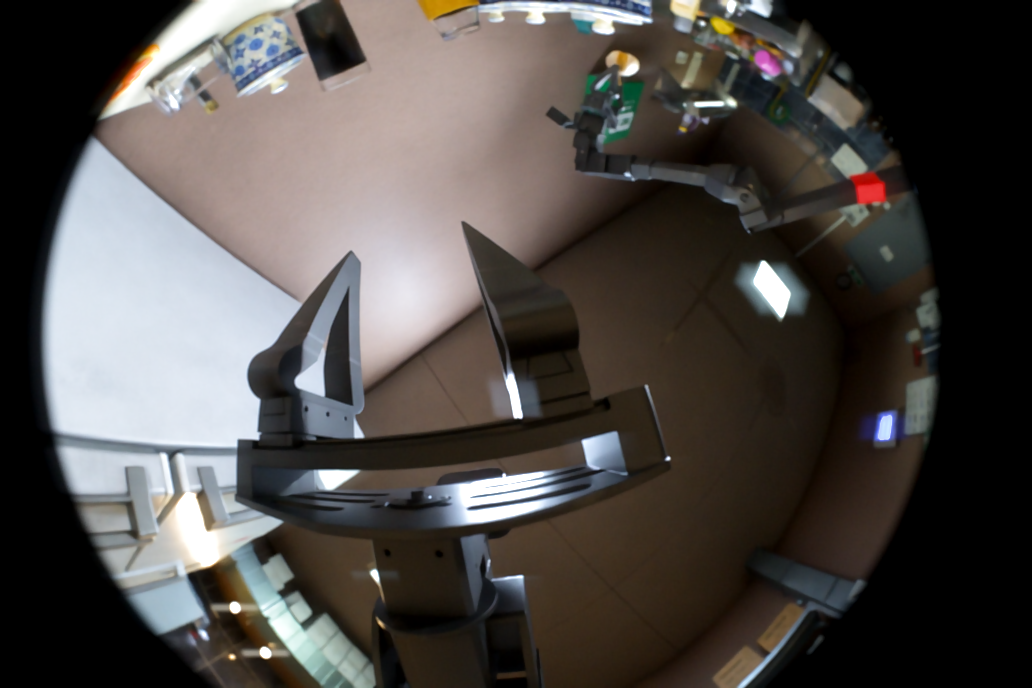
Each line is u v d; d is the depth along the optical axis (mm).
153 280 182
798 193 1516
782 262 2005
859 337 1219
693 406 1598
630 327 1868
